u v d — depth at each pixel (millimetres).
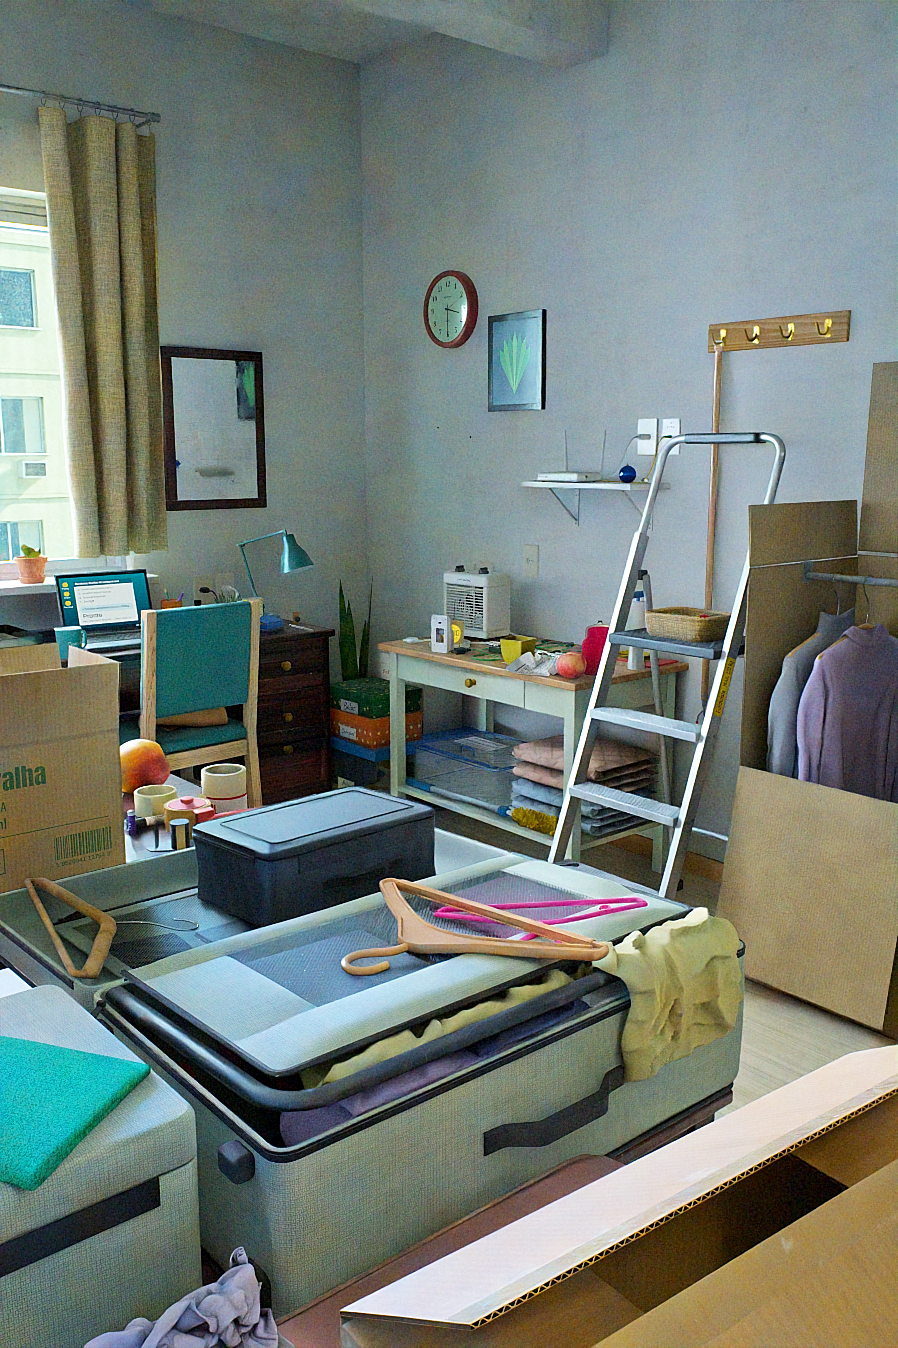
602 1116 1420
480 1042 1299
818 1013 2912
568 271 4004
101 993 1443
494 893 1684
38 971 1577
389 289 4775
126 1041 1358
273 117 4530
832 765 2939
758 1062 2679
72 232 3807
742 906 3006
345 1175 1162
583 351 3995
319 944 1582
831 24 3157
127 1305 1084
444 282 4460
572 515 4093
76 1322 1052
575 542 4134
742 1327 563
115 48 4099
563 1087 1364
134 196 3922
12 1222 999
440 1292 637
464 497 4570
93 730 2012
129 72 4143
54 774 1981
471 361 4442
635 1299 835
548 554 4246
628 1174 779
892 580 2911
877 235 3129
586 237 3922
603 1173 1324
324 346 4827
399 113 4592
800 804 2893
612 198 3816
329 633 4298
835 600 3213
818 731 2883
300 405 4793
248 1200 1164
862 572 3255
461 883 1823
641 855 4051
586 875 1718
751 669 3003
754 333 3441
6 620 4138
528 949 1405
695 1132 846
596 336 3941
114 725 2035
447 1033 1281
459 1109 1255
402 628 4987
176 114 4276
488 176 4249
